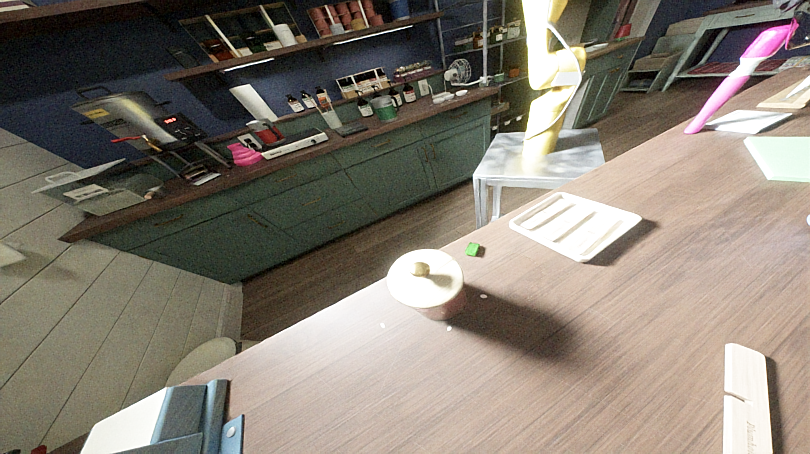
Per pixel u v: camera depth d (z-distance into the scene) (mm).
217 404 232
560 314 240
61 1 811
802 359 176
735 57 2468
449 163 1626
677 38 2474
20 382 559
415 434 189
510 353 221
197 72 961
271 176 1084
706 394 172
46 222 834
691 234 282
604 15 1810
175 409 207
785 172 318
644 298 235
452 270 213
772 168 329
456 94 1332
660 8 2288
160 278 1057
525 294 266
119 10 808
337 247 1621
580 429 172
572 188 403
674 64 2536
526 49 1621
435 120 1312
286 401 229
